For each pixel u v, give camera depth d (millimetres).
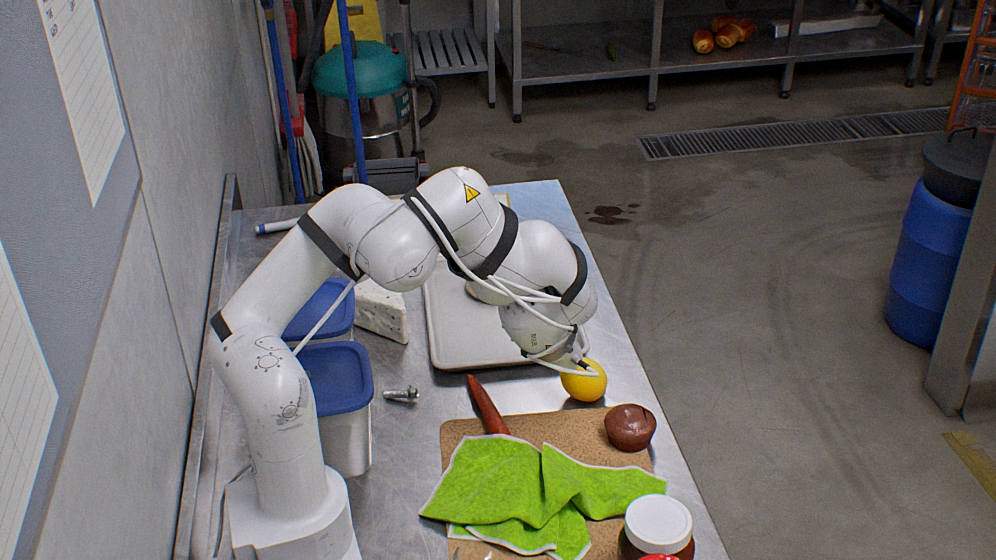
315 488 1123
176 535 1116
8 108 668
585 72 4208
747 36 4394
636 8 4796
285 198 3142
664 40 4499
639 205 3653
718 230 3496
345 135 3575
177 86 1444
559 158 3985
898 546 2307
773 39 4478
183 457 1211
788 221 3536
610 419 1315
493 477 1252
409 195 1051
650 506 1091
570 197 3718
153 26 1315
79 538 790
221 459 1328
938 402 2698
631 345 1513
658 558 1031
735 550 2309
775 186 3751
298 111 2906
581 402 1407
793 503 2425
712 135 4148
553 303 1205
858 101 4374
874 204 3622
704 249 3395
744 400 2744
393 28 4659
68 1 835
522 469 1255
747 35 4391
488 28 4191
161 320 1171
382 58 3513
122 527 915
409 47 3440
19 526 604
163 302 1193
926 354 2893
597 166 3920
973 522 2362
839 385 2787
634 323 3052
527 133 4183
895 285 2915
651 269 3299
